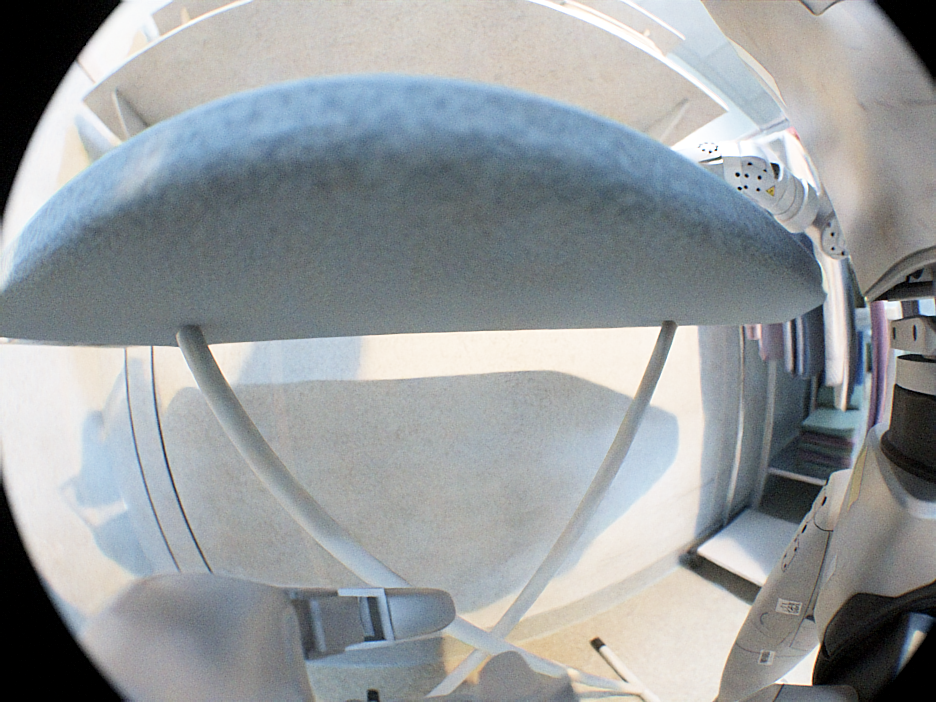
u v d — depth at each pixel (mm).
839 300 327
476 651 254
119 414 265
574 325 380
